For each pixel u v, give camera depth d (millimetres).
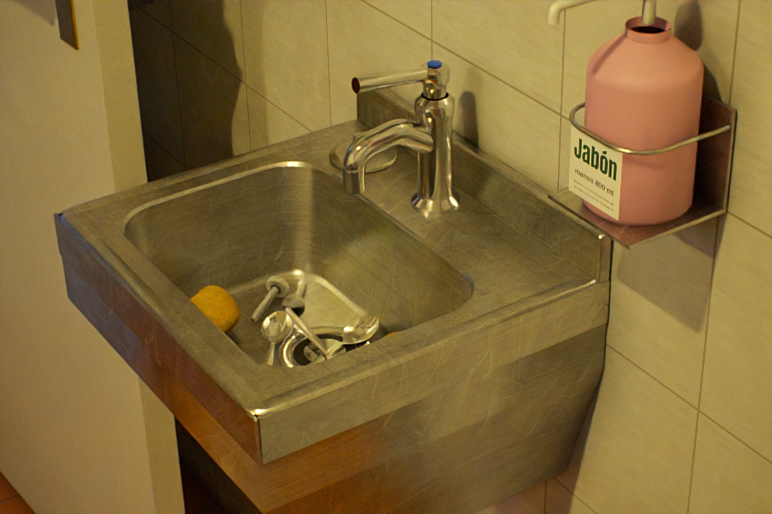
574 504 1580
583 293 1394
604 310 1421
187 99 2103
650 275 1358
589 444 1522
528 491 1650
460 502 1489
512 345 1372
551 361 1413
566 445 1532
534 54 1404
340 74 1721
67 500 2304
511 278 1409
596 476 1529
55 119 1840
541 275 1412
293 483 1299
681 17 1223
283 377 1288
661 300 1356
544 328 1386
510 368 1387
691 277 1311
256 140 1957
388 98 1618
